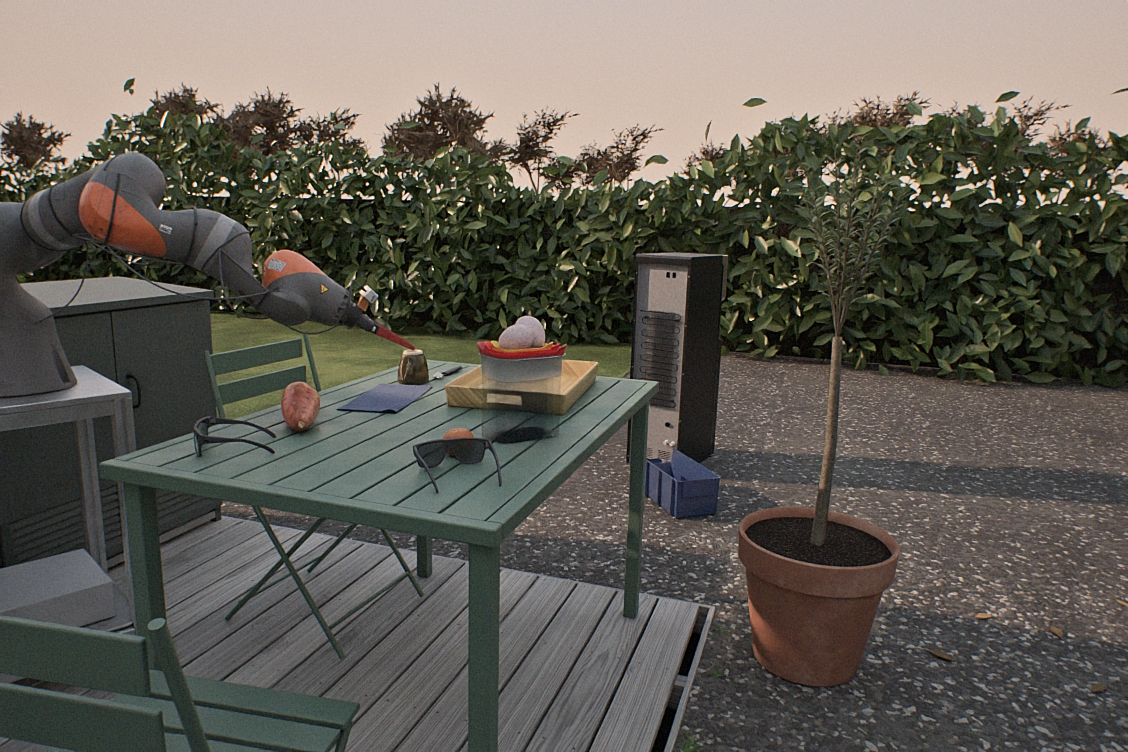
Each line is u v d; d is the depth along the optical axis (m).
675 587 2.580
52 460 2.304
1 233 1.729
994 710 1.956
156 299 2.602
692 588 2.577
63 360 1.887
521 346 1.587
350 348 6.958
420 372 2.136
